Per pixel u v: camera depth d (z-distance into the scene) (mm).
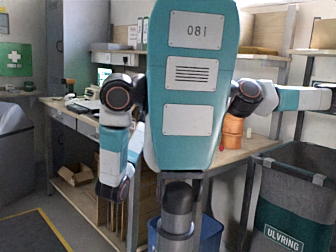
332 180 932
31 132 2439
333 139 1298
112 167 863
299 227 1023
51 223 2096
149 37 699
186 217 831
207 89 755
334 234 908
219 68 747
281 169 1025
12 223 2060
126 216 1673
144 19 1852
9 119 2199
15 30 2811
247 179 1139
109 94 746
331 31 1063
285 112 1458
